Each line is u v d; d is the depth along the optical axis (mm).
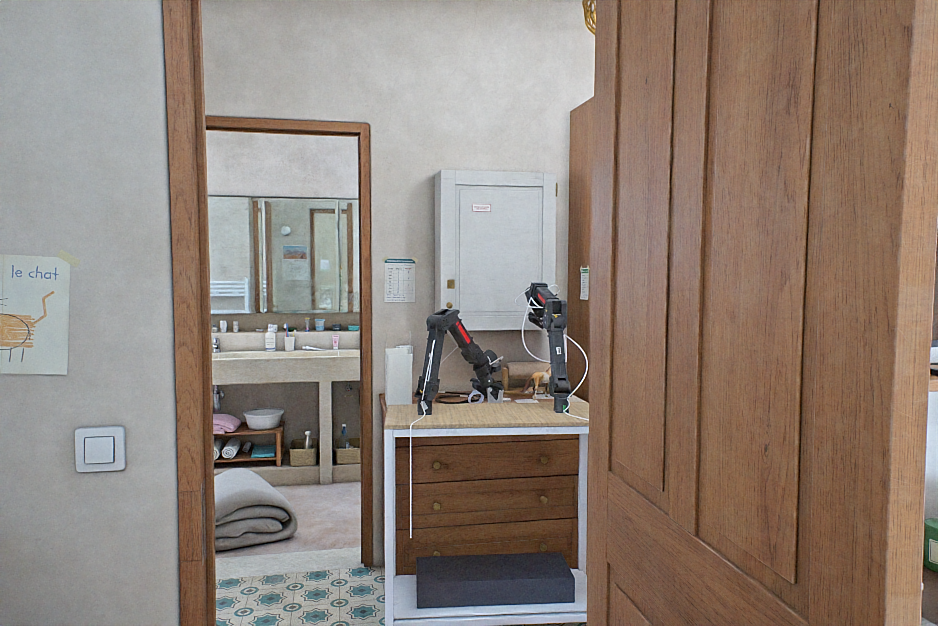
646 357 1217
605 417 1399
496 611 2759
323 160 5054
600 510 1433
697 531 1063
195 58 1346
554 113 3537
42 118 1267
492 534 3187
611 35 1352
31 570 1318
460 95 3443
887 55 687
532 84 3506
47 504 1314
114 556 1343
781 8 848
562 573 2862
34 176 1271
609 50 1362
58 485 1315
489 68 3460
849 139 736
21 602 1319
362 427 3511
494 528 3187
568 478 3237
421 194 3441
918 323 683
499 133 3492
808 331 811
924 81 665
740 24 932
